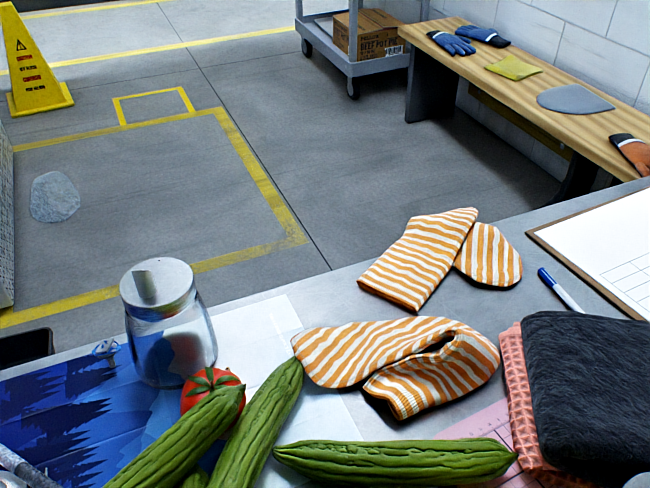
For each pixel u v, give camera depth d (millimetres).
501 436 485
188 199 2330
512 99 2006
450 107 2858
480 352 507
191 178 2452
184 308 479
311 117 2878
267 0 4388
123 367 548
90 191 2383
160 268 496
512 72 2121
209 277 1964
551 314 534
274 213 2246
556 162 2390
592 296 616
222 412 434
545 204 2160
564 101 1963
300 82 3209
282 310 604
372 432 491
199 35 3810
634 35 1900
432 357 498
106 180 2447
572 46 2152
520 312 599
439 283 630
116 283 1946
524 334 528
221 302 1870
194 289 490
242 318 596
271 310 604
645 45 1872
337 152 2607
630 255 659
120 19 4077
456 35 2417
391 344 538
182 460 422
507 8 2422
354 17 2711
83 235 2153
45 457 477
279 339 573
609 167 1687
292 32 3836
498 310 601
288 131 2767
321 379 517
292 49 3598
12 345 1651
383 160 2548
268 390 485
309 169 2497
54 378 539
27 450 482
